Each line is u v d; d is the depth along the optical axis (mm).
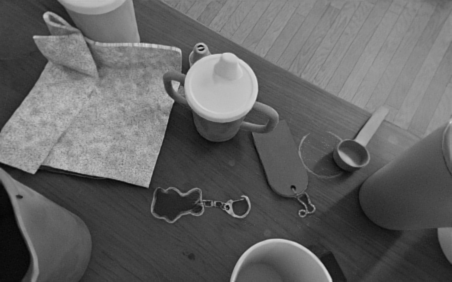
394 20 1530
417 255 379
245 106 333
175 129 416
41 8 467
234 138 416
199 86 340
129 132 403
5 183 216
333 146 420
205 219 378
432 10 1556
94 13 347
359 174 409
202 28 474
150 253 362
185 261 361
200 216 379
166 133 413
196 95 336
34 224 229
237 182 396
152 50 408
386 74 1428
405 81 1419
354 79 1412
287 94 444
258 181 398
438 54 1474
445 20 1539
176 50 405
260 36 1466
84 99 411
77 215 372
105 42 395
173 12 481
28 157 376
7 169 386
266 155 406
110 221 371
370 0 1564
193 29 473
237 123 365
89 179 387
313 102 441
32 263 201
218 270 360
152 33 466
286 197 393
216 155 406
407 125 1346
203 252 365
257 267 357
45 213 254
